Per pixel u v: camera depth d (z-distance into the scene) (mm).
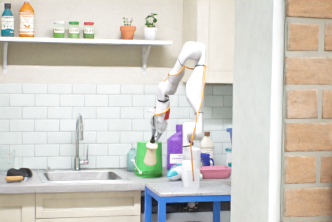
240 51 1873
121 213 4128
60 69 4574
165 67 4735
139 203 4149
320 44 1683
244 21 1845
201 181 4018
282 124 1692
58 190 3994
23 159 4546
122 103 4673
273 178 1693
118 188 4074
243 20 1852
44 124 4563
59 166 4602
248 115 1819
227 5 4470
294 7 1658
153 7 4691
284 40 1680
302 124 1682
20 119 4528
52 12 4540
